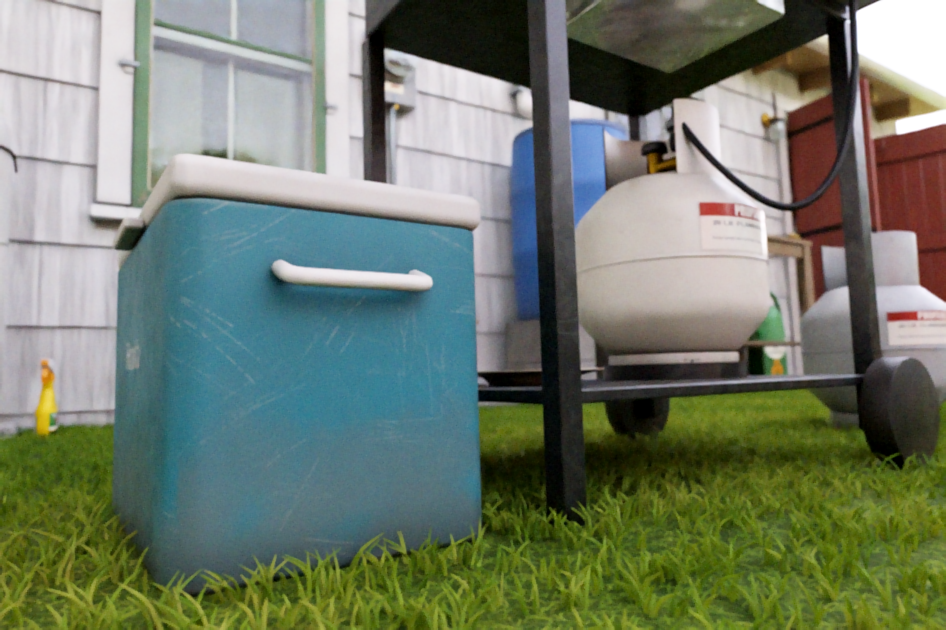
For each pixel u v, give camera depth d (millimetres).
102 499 793
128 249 684
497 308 3189
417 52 1102
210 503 467
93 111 2292
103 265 2265
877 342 994
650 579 442
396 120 2970
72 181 2237
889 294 1399
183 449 466
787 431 1381
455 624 363
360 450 534
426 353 577
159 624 398
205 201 485
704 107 1031
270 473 492
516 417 2062
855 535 549
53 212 2194
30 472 1028
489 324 3150
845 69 1029
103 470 1041
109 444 1475
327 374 524
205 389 473
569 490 627
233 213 495
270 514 489
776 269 4576
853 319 1008
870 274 1002
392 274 530
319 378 520
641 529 560
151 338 533
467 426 594
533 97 682
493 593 418
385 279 523
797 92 4956
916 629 337
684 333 954
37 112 2197
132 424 624
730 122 4423
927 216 5094
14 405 2083
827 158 4475
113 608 402
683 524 604
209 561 463
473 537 563
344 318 537
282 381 503
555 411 638
